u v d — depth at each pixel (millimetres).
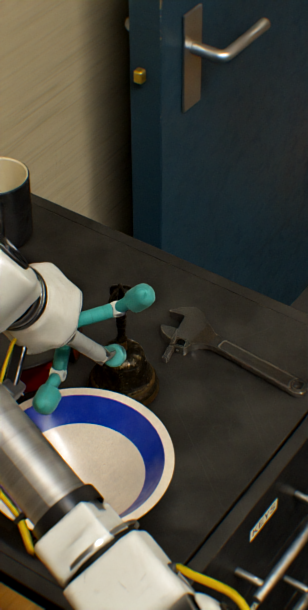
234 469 1292
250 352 1409
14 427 930
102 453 1272
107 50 1851
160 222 1845
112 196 2041
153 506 1255
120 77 1914
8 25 1618
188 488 1273
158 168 1779
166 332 1429
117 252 1559
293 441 1325
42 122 1779
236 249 2130
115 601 858
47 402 1157
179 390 1378
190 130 1807
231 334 1445
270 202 2179
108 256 1553
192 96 1759
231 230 2080
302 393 1364
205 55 1688
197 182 1895
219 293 1499
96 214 2019
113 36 1849
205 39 1736
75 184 1926
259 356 1418
